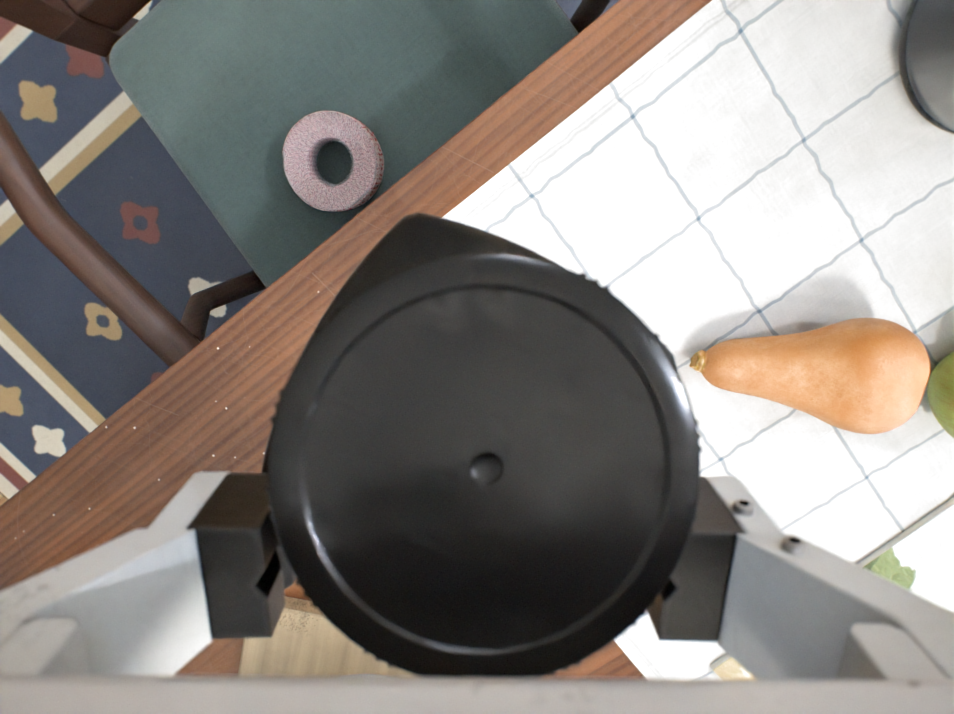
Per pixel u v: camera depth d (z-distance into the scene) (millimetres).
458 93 618
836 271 374
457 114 623
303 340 384
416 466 68
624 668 454
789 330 384
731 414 399
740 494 88
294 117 623
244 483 89
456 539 69
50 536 420
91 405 1201
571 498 69
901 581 427
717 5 334
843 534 423
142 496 413
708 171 357
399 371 68
